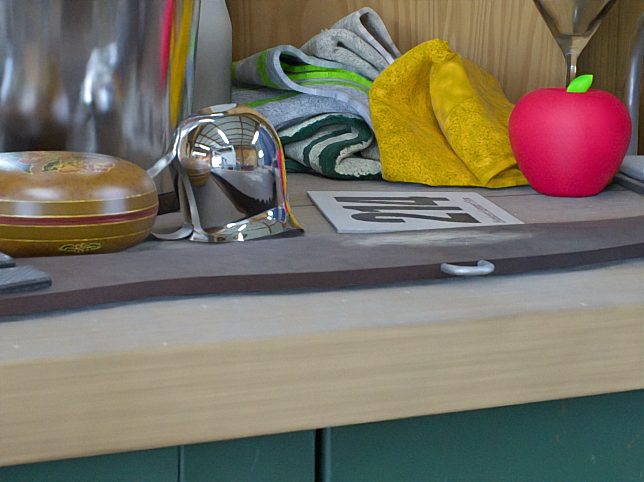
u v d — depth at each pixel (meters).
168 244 0.797
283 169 0.815
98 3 0.832
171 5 0.870
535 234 0.776
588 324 0.669
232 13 1.242
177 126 0.900
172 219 0.879
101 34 0.837
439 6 1.327
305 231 0.831
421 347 0.632
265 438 0.626
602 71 1.370
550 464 0.697
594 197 1.013
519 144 0.999
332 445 0.644
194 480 0.614
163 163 0.803
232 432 0.599
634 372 0.685
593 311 0.669
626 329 0.679
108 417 0.574
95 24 0.834
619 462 0.715
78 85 0.837
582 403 0.700
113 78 0.847
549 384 0.664
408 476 0.664
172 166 0.807
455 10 1.335
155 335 0.596
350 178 1.062
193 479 0.614
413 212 0.909
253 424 0.602
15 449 0.560
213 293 0.677
